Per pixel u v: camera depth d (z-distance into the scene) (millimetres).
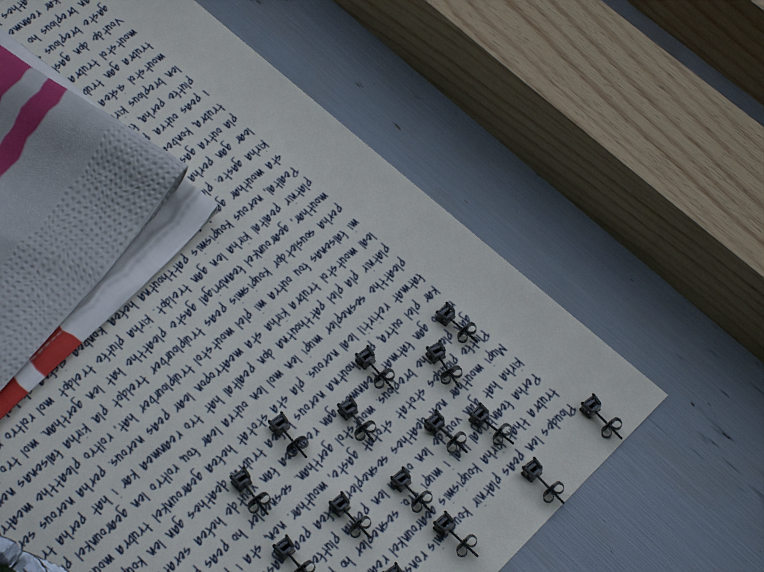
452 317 463
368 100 501
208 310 464
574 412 453
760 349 459
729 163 450
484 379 457
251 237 476
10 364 450
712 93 461
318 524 435
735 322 459
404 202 484
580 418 452
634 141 452
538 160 484
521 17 471
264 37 511
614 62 465
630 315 468
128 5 515
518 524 436
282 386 453
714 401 456
